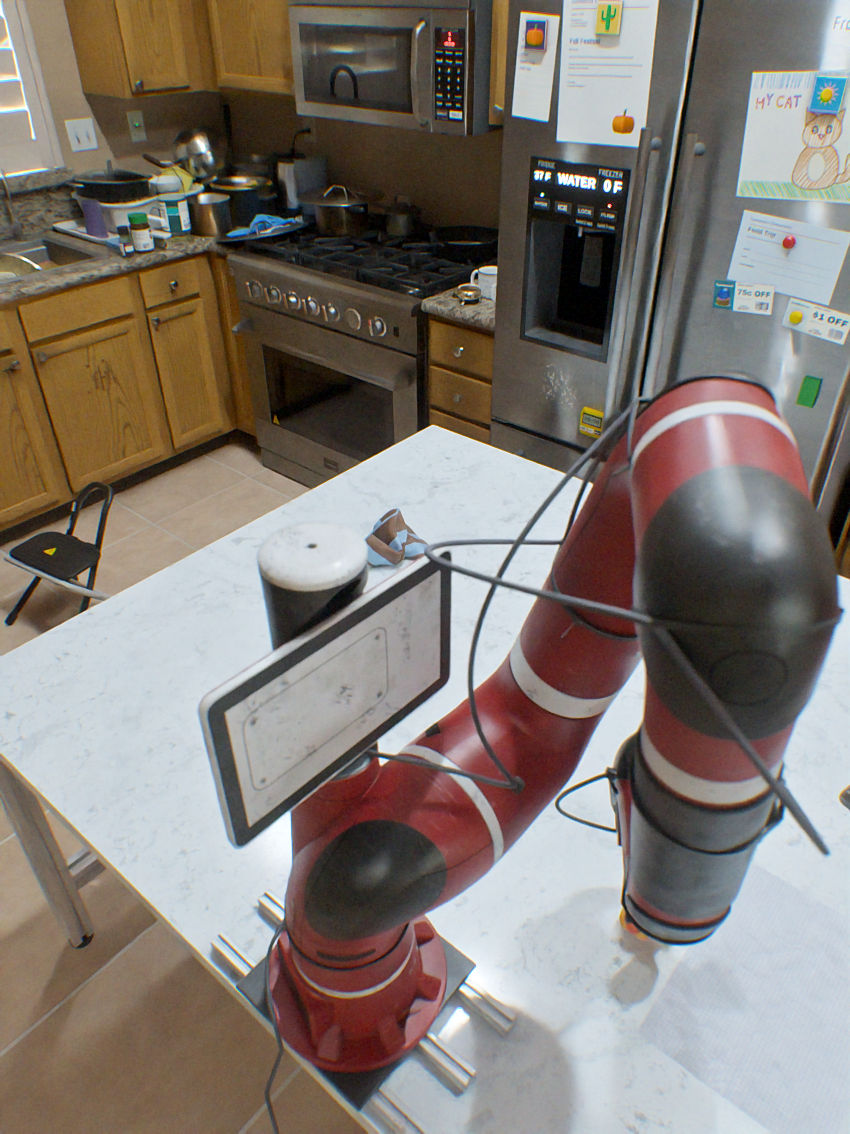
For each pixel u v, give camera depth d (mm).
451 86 2448
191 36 3157
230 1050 1642
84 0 2966
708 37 1569
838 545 2089
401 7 2473
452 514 1831
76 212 3351
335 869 703
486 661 1439
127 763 1255
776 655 408
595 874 1099
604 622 651
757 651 407
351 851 698
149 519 3241
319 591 584
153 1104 1564
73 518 2698
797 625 403
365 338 2792
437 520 1811
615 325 1904
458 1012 953
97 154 3351
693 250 1770
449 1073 887
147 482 3477
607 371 2043
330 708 659
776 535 411
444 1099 880
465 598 1585
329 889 704
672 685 447
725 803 505
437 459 2038
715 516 426
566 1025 941
